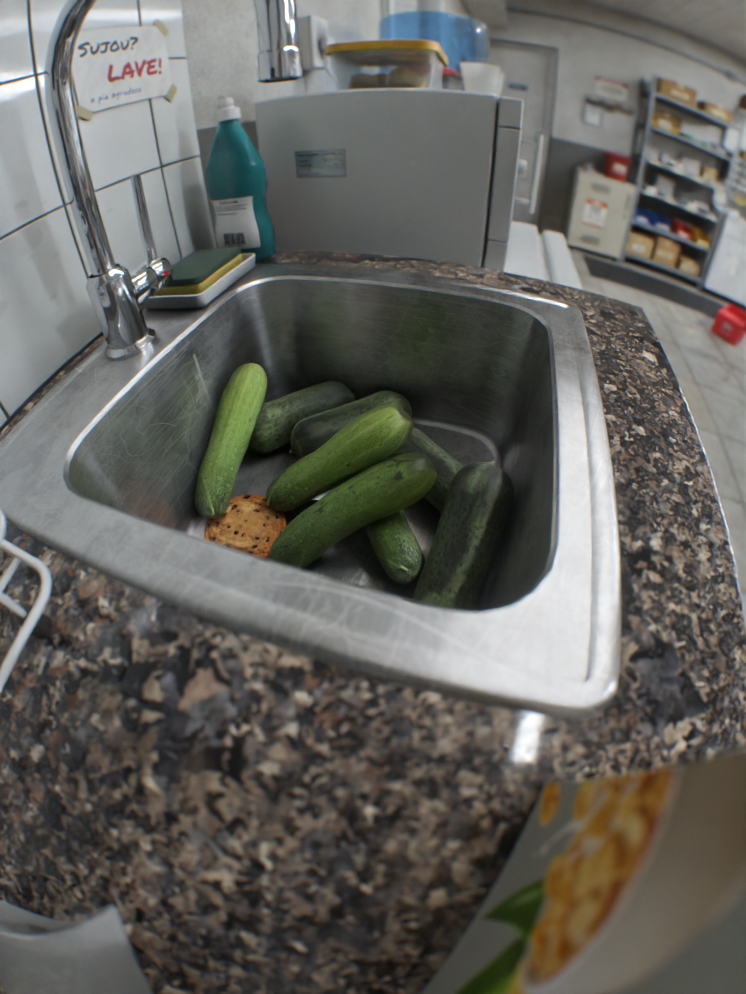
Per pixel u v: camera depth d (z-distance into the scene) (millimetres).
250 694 160
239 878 110
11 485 238
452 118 336
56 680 157
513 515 321
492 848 116
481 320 397
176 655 170
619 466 235
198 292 377
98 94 218
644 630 168
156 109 295
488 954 69
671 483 225
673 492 220
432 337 429
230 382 414
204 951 86
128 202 336
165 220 400
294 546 358
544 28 1718
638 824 61
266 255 463
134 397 311
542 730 145
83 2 80
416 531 414
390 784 136
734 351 2122
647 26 1250
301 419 467
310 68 486
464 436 497
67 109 157
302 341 482
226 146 348
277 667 168
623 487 224
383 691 161
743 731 125
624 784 78
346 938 94
